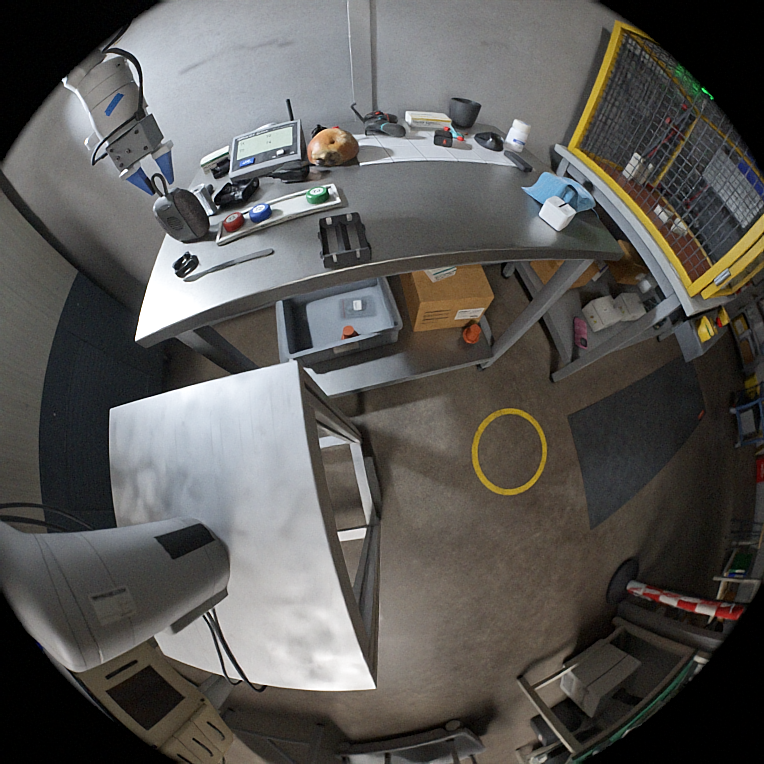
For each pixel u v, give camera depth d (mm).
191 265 298
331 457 983
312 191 312
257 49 192
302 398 236
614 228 998
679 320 978
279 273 286
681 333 394
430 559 850
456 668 639
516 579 795
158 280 297
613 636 462
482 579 808
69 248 369
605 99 224
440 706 528
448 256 300
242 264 294
